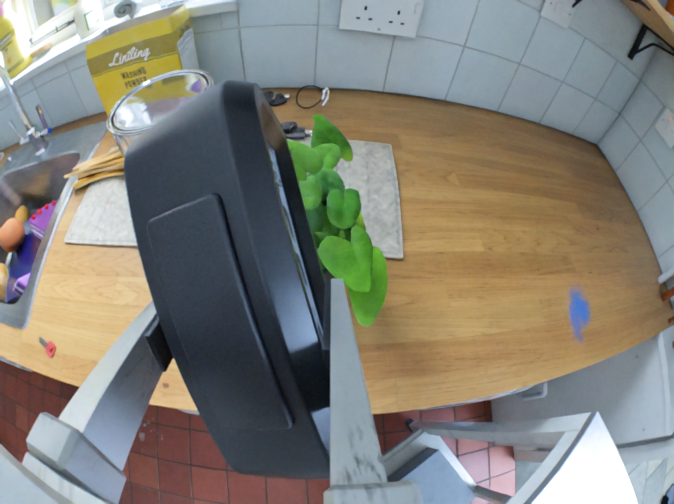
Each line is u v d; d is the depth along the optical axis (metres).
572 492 0.215
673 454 0.236
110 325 0.316
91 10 0.309
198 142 0.065
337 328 0.077
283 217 0.070
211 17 0.409
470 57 0.508
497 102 0.608
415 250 0.411
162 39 0.328
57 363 0.273
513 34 0.437
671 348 0.353
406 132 0.539
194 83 0.322
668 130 0.364
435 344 0.349
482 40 0.466
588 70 0.460
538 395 0.704
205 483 0.876
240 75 0.542
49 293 0.318
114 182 0.425
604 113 0.563
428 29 0.460
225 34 0.449
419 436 0.869
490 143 0.560
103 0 0.369
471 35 0.460
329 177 0.294
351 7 0.402
